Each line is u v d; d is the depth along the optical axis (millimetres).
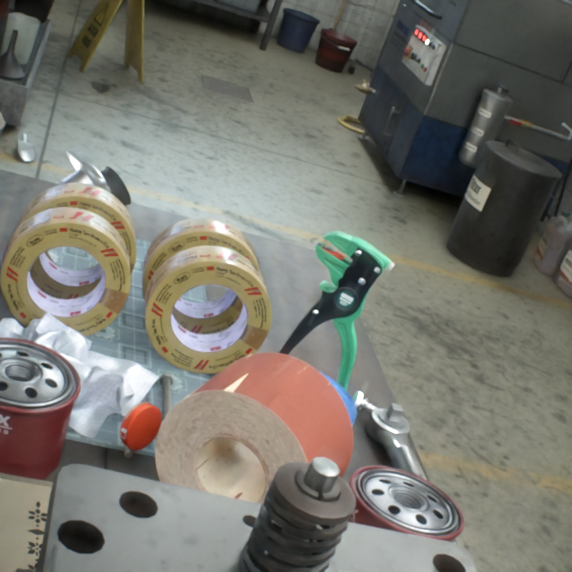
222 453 814
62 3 6269
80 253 1166
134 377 947
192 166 4255
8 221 1177
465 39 4569
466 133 4795
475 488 2694
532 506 2709
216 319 1069
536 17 4570
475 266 4351
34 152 3715
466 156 4678
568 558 2530
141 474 836
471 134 4650
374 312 3535
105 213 998
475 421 3053
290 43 7367
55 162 3754
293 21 7286
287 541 368
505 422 3117
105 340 1010
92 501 397
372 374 1154
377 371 1166
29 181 1307
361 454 989
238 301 1063
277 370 791
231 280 971
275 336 1155
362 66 7844
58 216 931
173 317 1016
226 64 6236
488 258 4314
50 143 3918
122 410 883
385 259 1018
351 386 1110
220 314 1067
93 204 991
